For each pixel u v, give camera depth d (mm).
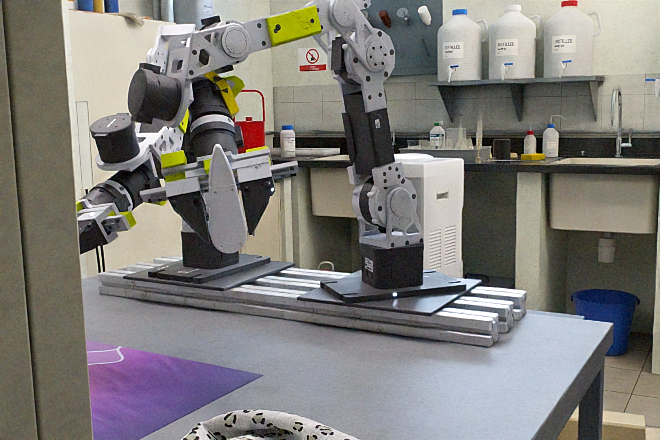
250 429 778
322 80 4614
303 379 991
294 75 4700
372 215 1211
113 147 1076
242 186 976
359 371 1016
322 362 1055
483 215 4260
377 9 4369
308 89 4667
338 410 888
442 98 4117
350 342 1141
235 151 1005
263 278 1403
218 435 787
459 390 942
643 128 3807
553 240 3765
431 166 3067
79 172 1771
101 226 1005
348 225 4627
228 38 1010
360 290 1220
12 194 179
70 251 198
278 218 3984
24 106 183
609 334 1183
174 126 1013
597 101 3891
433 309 1137
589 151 3924
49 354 194
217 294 1332
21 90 182
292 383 978
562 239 3947
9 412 182
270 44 1057
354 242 4668
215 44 1010
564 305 4079
